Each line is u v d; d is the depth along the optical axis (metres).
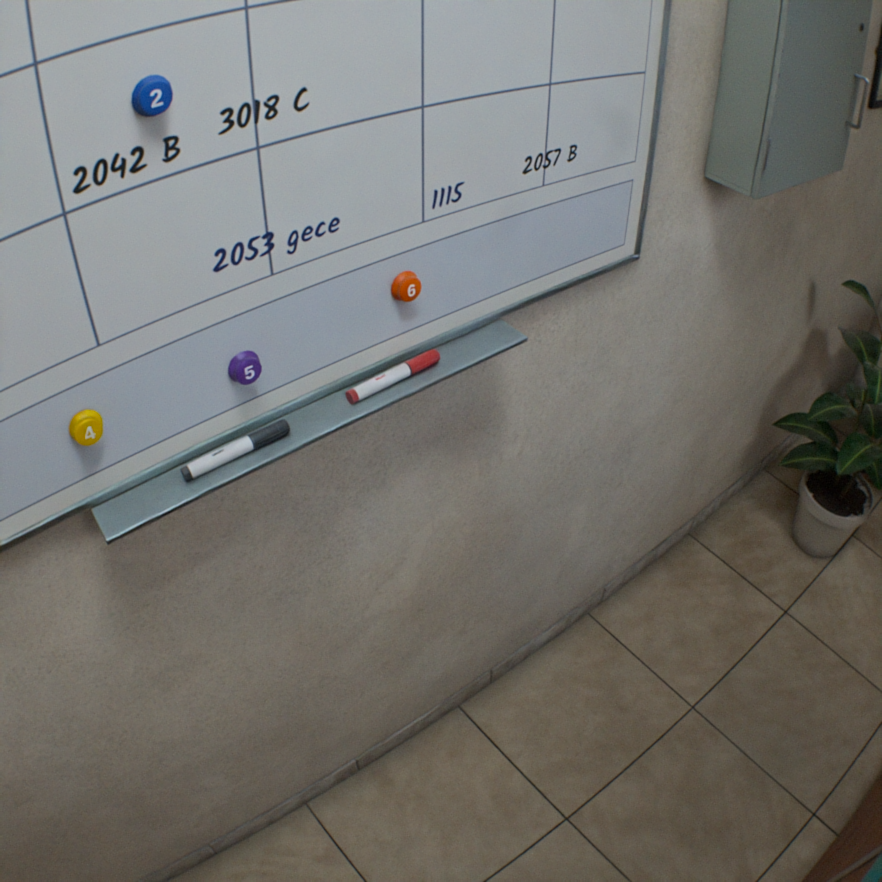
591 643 1.888
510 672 1.827
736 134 1.103
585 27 0.830
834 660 1.799
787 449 2.450
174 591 0.939
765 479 2.339
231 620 1.046
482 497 1.296
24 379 0.634
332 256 0.802
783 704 1.712
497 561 1.464
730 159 1.138
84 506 0.753
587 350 1.257
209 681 1.090
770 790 1.532
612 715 1.725
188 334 0.737
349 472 1.038
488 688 1.792
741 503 2.259
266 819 1.473
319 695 1.321
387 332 0.921
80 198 0.579
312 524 1.047
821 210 1.622
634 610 1.964
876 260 2.148
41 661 0.841
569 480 1.471
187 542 0.909
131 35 0.521
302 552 1.066
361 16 0.649
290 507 0.999
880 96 1.528
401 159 0.785
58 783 0.981
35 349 0.627
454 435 1.146
